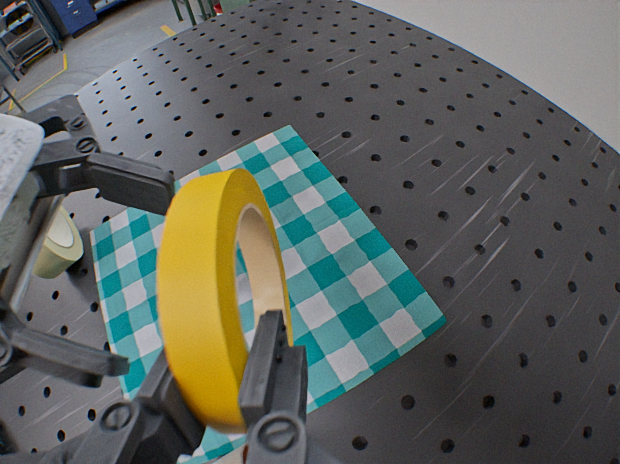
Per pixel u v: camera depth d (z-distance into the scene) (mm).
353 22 531
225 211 90
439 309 253
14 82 2845
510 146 341
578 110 352
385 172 333
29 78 2760
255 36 529
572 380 203
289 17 565
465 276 266
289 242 298
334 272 280
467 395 214
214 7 2320
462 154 339
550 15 301
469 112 376
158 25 2744
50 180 111
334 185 328
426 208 306
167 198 125
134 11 3241
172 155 378
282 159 353
